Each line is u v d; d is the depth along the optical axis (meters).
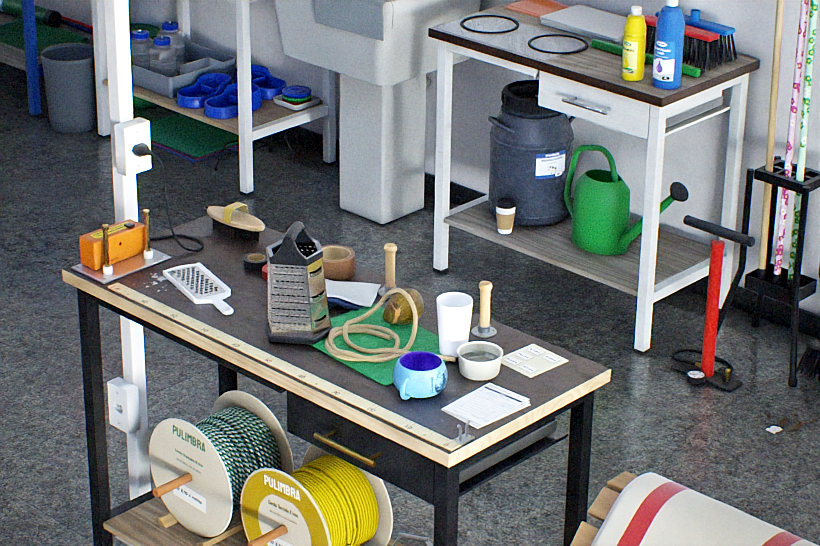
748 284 5.999
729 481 5.395
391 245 4.386
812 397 5.841
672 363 6.029
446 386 4.036
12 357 6.005
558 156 6.369
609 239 6.236
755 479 5.406
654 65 5.761
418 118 6.925
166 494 4.777
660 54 5.726
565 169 6.418
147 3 8.057
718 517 3.669
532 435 4.098
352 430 4.008
